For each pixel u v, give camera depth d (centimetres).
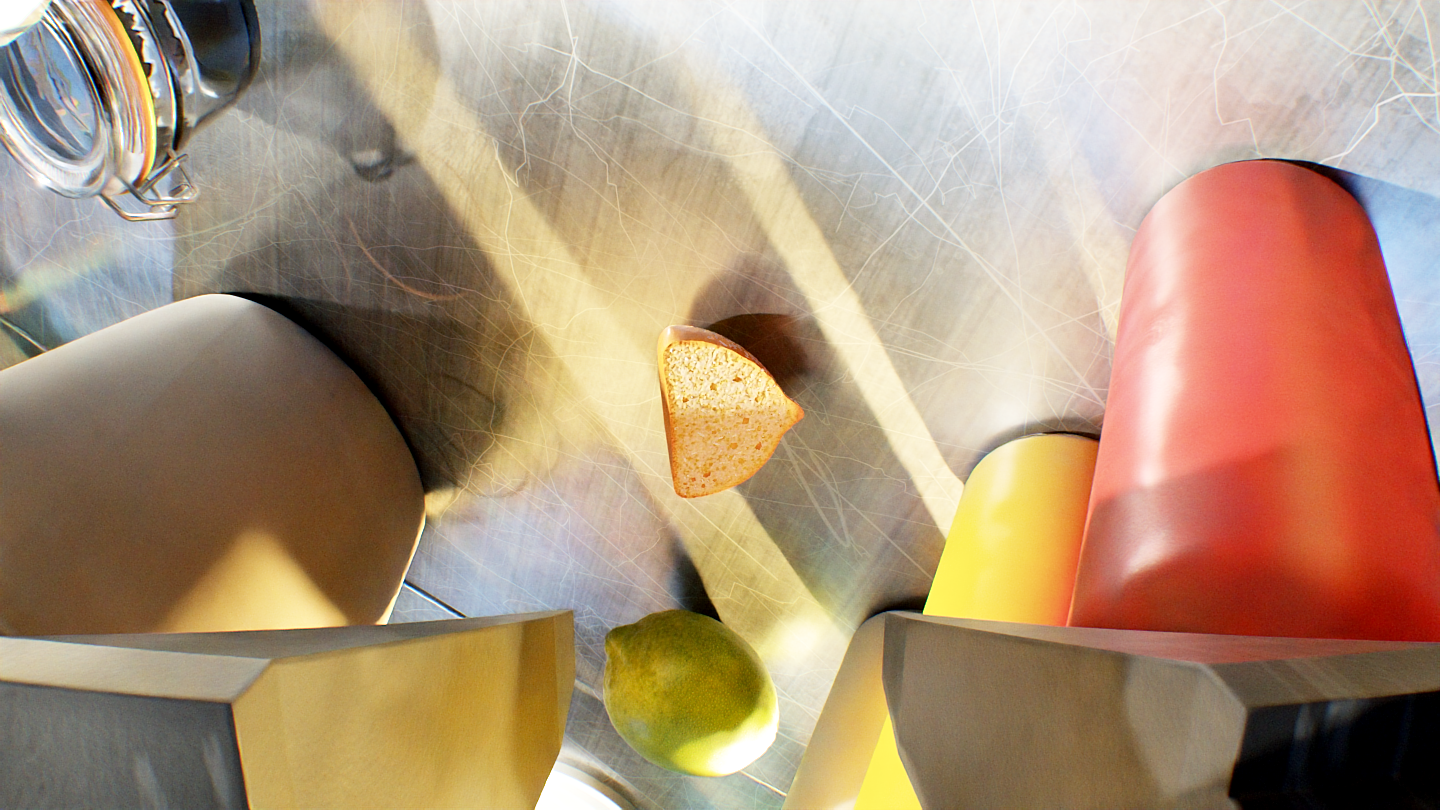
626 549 37.2
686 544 35.5
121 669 5.7
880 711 29.2
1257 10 18.2
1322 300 15.3
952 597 22.9
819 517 31.9
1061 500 23.8
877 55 22.2
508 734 10.3
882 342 26.9
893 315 26.3
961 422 27.4
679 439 28.2
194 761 5.5
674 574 36.9
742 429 28.3
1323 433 12.7
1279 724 5.3
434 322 34.1
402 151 30.0
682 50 24.2
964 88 21.8
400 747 7.8
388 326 35.3
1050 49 20.5
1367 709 5.3
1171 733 6.2
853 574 32.9
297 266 35.5
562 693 12.3
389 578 37.0
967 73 21.6
